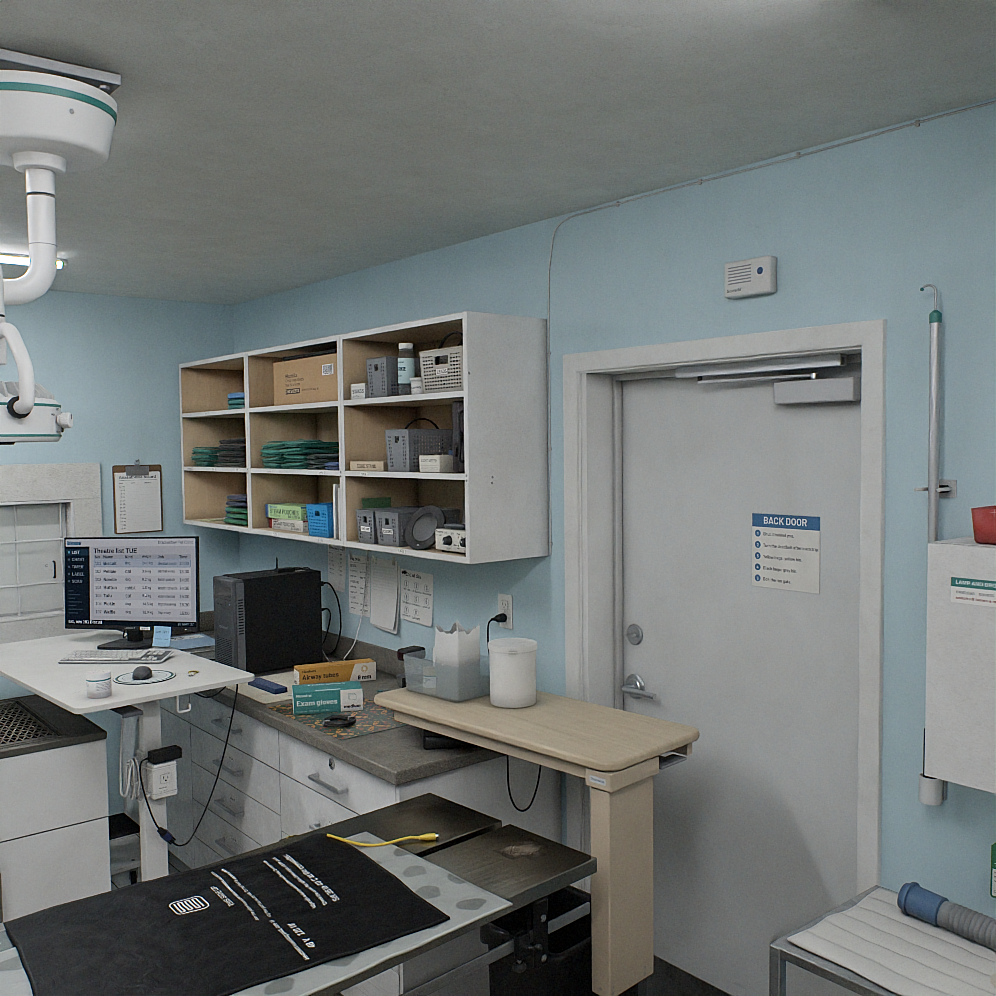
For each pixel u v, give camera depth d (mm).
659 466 2950
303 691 3290
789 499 2605
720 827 2833
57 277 4000
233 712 3325
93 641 3914
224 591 3850
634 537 3042
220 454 4375
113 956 1830
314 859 2252
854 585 2470
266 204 2840
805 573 2576
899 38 1712
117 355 4506
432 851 2342
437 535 3103
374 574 3940
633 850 2412
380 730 3089
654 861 3038
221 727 3576
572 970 2444
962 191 2073
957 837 2144
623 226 2823
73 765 3166
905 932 2005
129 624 3808
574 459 3004
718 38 1705
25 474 4258
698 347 2614
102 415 4473
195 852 3916
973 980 1824
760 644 2697
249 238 3301
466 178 2589
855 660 2477
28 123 1698
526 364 3043
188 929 1931
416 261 3624
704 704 2858
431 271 3555
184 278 4066
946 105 2059
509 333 2995
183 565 3740
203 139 2231
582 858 2265
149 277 4031
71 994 1702
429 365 3072
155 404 4626
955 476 2112
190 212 2924
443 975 1961
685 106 2051
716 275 2577
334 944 1865
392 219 3050
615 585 3073
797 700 2614
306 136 2220
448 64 1809
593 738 2521
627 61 1804
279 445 3924
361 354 3495
